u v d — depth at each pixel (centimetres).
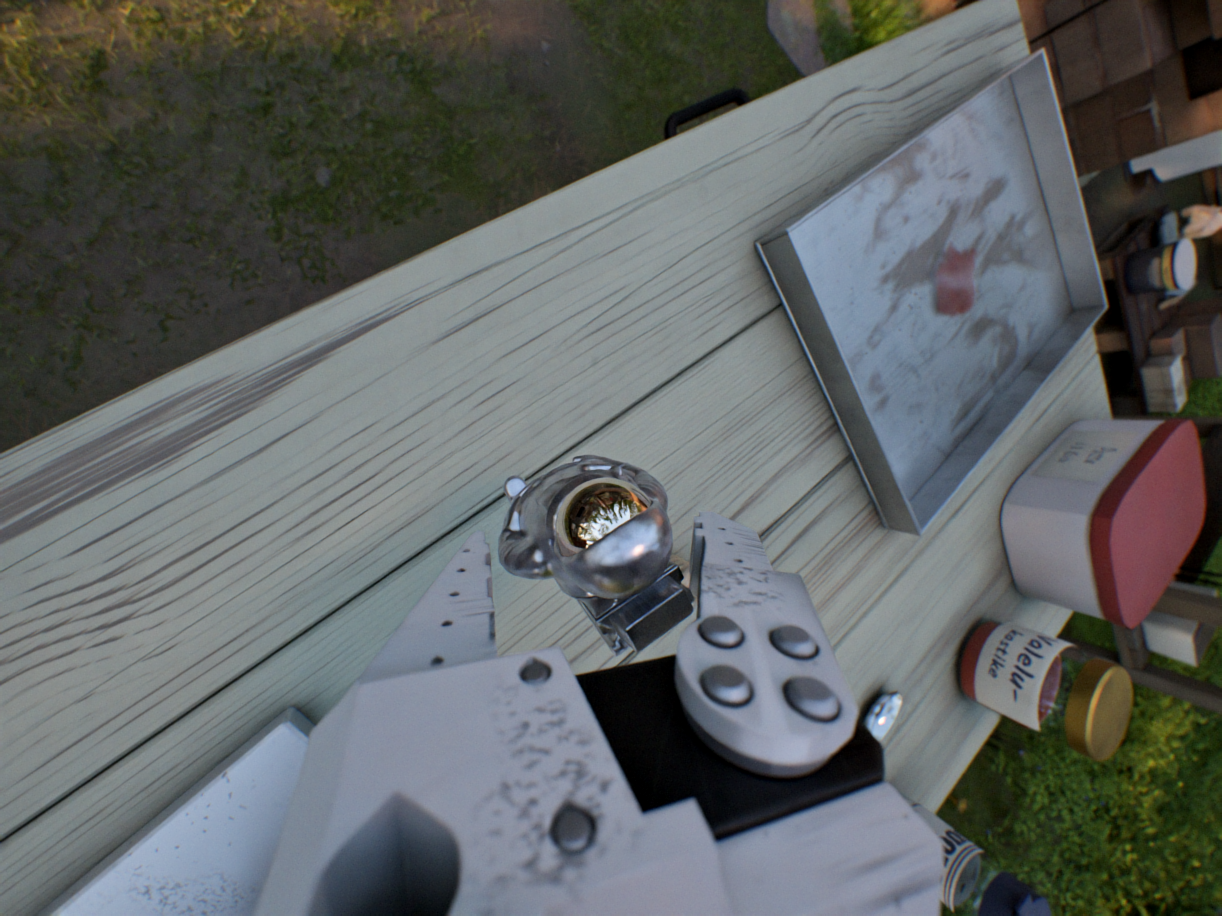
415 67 92.0
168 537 17.9
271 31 82.2
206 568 18.5
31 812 16.6
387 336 20.7
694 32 115.6
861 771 5.4
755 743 5.1
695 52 117.9
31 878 16.7
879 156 32.1
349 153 88.3
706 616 6.9
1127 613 36.6
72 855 17.2
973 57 36.8
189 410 18.0
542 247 23.3
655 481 12.9
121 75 74.3
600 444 25.2
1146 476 36.6
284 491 19.4
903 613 36.8
